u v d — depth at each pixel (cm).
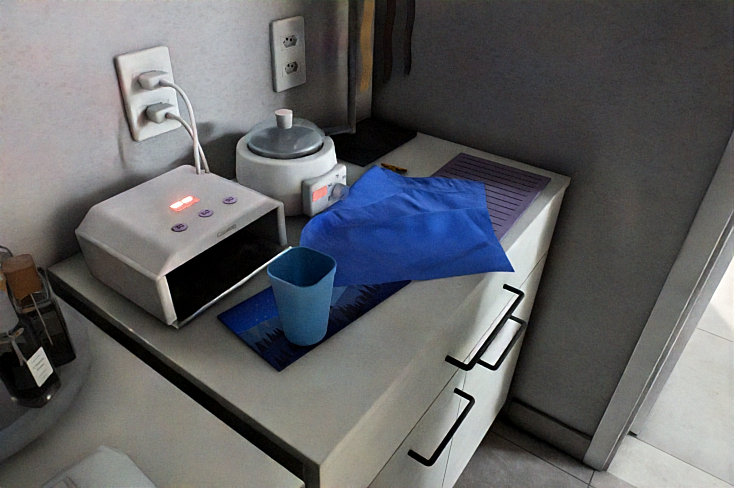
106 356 57.2
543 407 133.3
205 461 47.2
